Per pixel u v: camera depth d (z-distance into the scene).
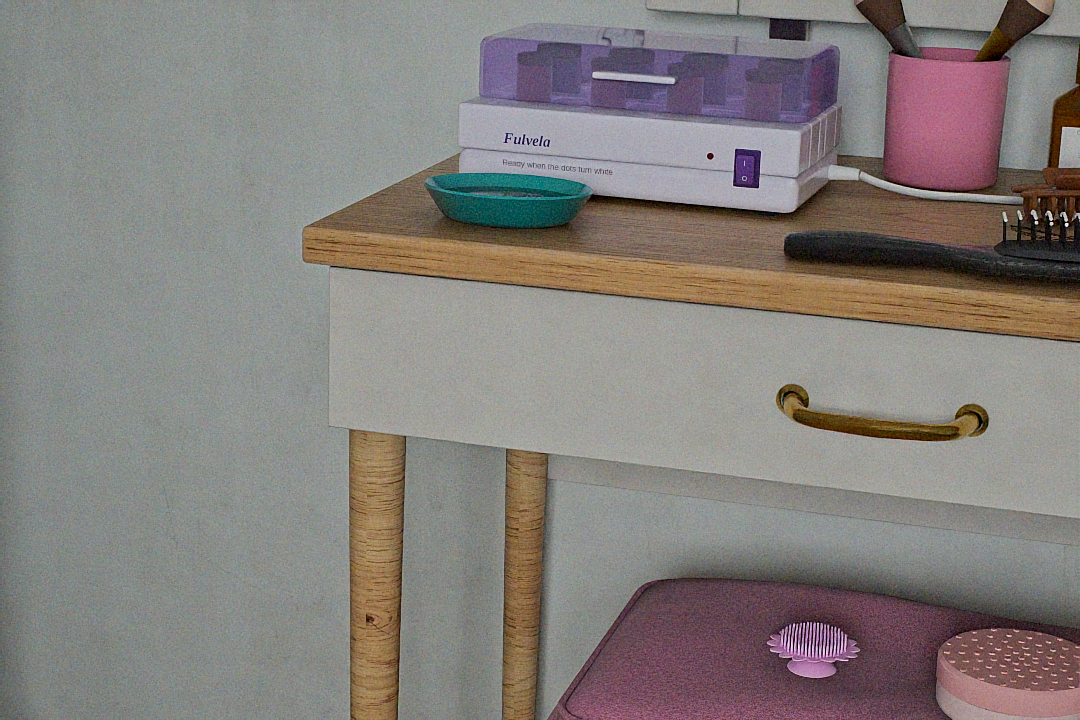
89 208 1.934
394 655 1.477
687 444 1.337
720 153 1.431
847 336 1.289
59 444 2.006
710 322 1.312
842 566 1.810
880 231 1.406
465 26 1.788
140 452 1.983
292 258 1.888
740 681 1.430
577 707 1.420
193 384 1.948
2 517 2.045
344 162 1.850
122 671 2.049
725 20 1.723
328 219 1.385
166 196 1.909
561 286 1.320
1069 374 1.256
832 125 1.518
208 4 1.851
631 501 1.852
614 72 1.462
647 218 1.423
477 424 1.375
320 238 1.359
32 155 1.938
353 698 1.486
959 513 1.725
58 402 1.995
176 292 1.930
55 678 2.074
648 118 1.444
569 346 1.343
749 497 1.774
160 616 2.021
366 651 1.469
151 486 1.988
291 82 1.846
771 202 1.428
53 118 1.922
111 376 1.971
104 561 2.024
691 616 1.530
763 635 1.502
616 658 1.477
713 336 1.314
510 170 1.483
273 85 1.852
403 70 1.814
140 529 2.004
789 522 1.814
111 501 2.005
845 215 1.455
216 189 1.893
